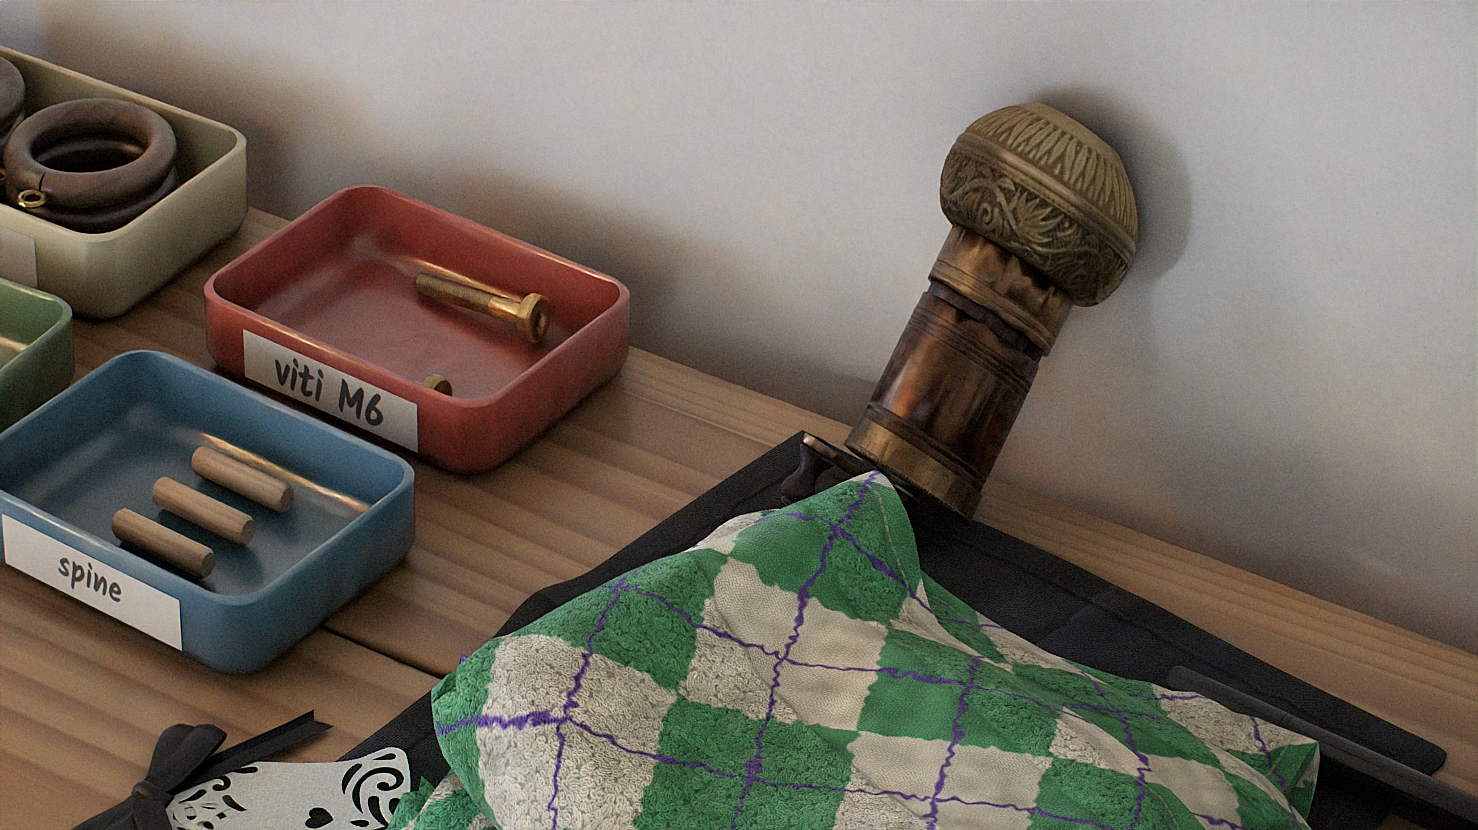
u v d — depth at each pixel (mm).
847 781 964
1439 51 1114
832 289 1262
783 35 1236
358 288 1283
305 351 1215
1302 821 1027
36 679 1111
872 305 1255
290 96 1357
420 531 1175
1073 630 1138
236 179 1303
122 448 1203
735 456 1212
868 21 1217
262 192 1381
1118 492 1230
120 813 1055
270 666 1119
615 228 1301
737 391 1243
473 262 1277
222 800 1065
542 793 961
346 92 1343
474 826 991
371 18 1325
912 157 1226
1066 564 1165
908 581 1045
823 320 1268
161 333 1264
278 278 1270
